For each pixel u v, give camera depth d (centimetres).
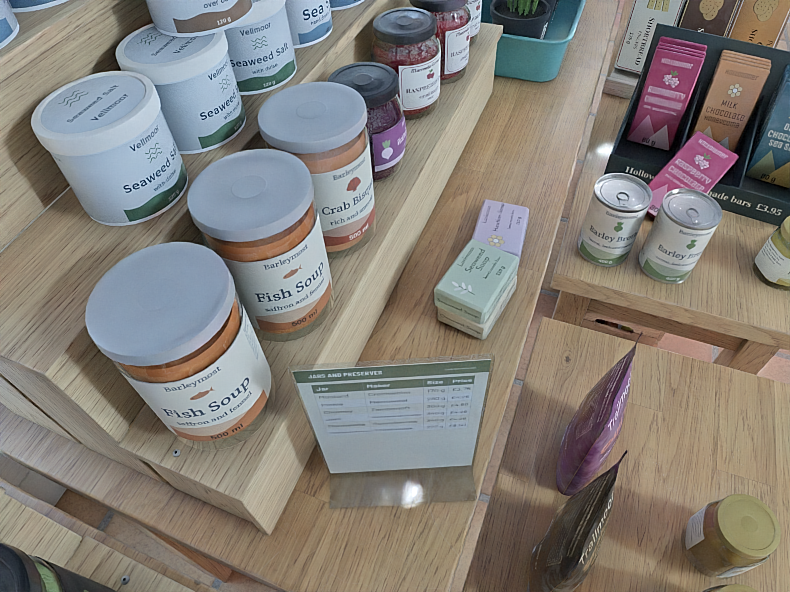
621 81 102.2
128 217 36.9
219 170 37.2
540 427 68.1
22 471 109.0
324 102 41.8
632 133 93.4
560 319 86.9
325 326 44.2
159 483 47.3
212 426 34.9
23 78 34.6
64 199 39.6
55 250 36.3
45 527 31.0
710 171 80.7
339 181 42.0
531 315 56.9
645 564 57.5
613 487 48.5
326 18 52.1
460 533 43.7
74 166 33.5
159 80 37.1
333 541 43.7
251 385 35.2
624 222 70.5
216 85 39.6
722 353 83.8
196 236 41.0
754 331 70.9
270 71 46.3
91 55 39.0
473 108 73.8
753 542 50.4
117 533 115.1
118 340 28.5
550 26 95.6
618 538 59.3
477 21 69.4
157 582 32.7
